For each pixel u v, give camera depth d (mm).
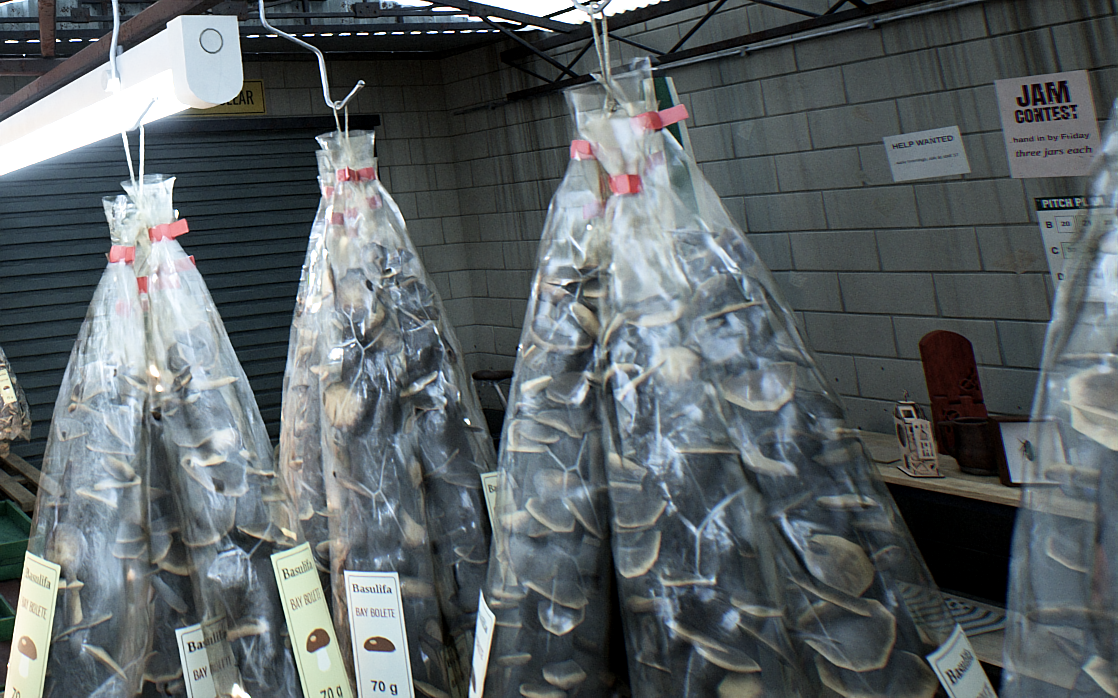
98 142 6369
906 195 4395
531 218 6499
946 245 4252
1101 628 286
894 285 4448
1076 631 3281
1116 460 288
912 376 4387
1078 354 295
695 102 5361
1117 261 3715
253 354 6469
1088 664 283
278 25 5855
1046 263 3925
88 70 1171
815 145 4764
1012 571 4052
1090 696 287
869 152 4535
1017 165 4007
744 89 5097
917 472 3318
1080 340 3829
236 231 6608
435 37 6414
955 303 4224
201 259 6465
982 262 4132
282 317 6585
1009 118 4029
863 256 4569
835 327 4694
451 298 7000
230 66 806
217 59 804
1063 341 3879
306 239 6773
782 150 4917
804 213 4821
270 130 6764
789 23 4870
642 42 5670
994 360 4096
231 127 6584
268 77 6816
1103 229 3752
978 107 4132
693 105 5372
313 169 6888
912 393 4388
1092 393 286
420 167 7102
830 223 4706
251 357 6461
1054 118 3891
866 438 3782
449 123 7238
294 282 6685
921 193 4338
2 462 5740
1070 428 3865
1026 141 3977
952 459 3489
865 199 4557
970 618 3424
